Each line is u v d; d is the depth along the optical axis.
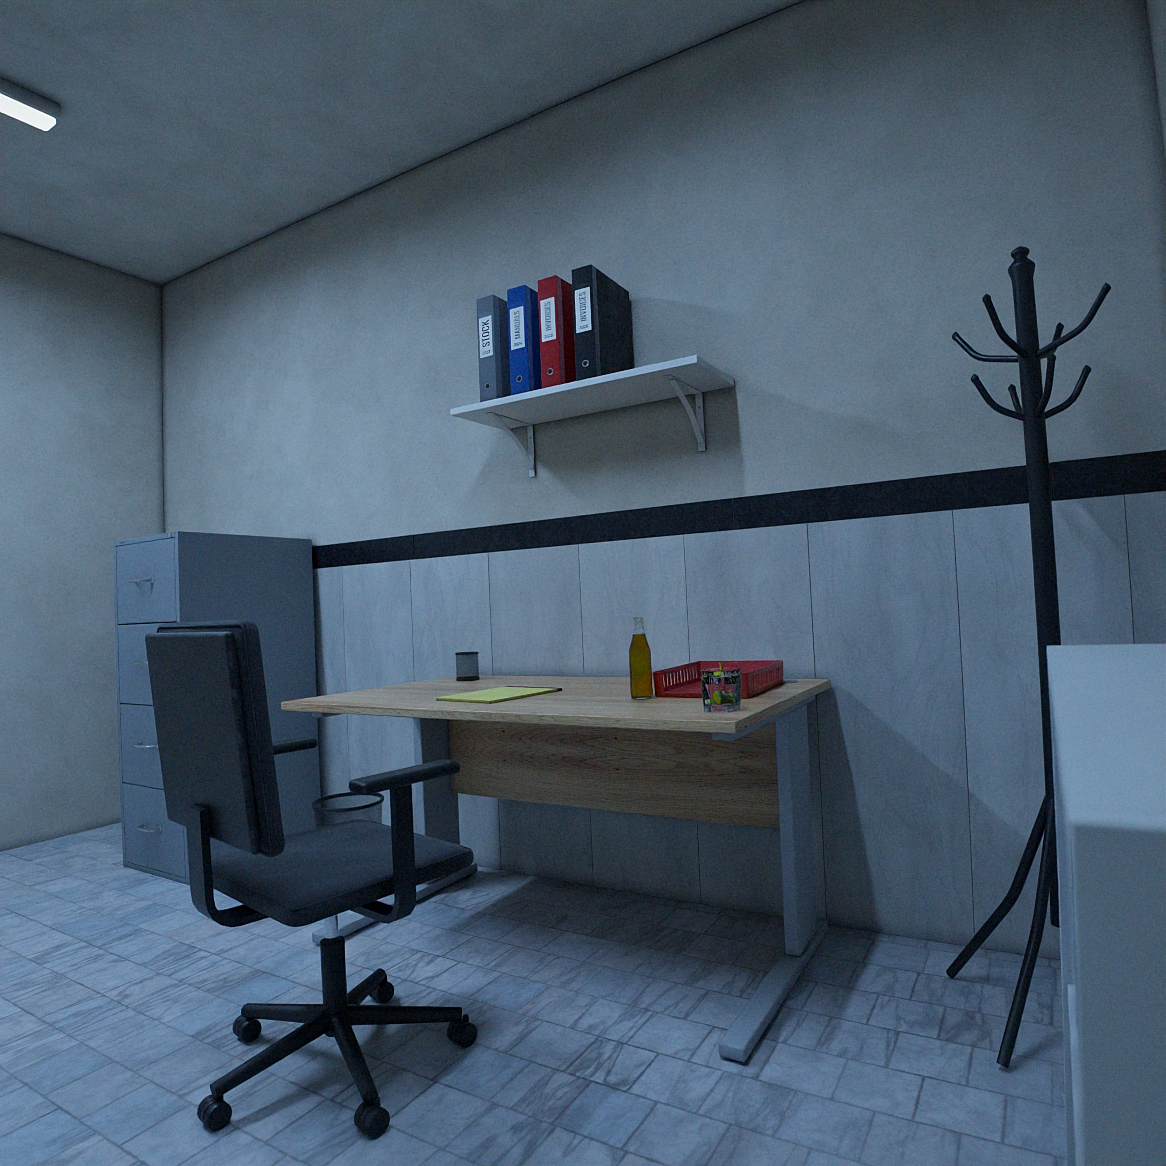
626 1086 1.514
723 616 2.404
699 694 1.918
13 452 3.398
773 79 2.333
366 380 3.230
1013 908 1.979
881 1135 1.328
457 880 2.721
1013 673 1.989
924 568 2.104
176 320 3.972
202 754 1.430
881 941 2.100
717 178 2.426
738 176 2.390
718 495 2.418
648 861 2.530
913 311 2.123
